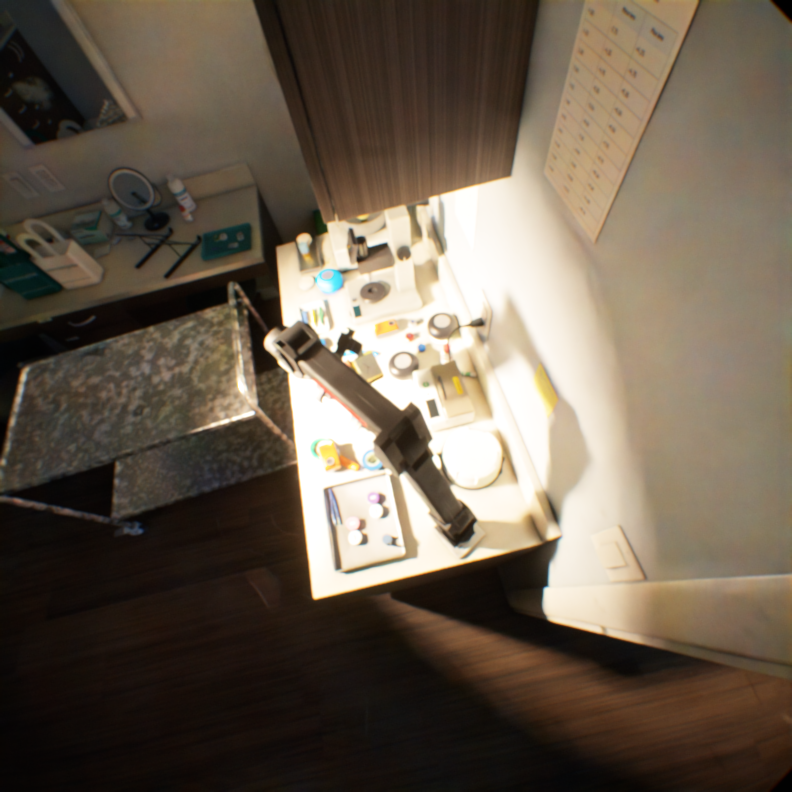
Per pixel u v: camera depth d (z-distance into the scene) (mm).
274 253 1918
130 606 1778
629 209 364
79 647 1728
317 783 1402
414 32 418
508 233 659
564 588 808
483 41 437
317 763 1427
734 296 283
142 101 1546
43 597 1854
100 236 1818
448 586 1634
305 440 1051
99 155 1675
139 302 1738
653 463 425
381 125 490
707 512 364
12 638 1787
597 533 600
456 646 1532
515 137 539
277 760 1447
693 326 325
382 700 1485
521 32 438
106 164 1709
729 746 1297
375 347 1163
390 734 1435
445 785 1352
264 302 2537
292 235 2203
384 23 406
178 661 1646
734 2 231
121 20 1344
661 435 400
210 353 1440
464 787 1343
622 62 329
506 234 668
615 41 331
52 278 1681
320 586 875
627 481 485
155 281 1658
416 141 516
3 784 1520
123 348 1514
